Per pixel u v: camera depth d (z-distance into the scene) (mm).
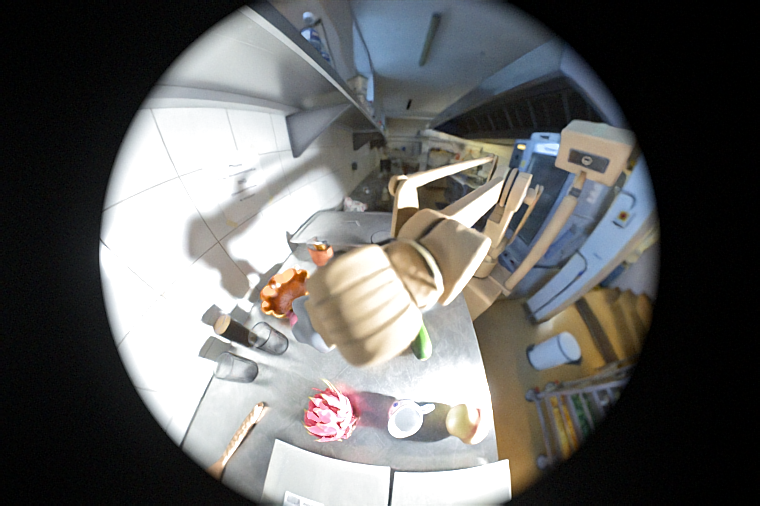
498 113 1338
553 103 548
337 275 77
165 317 125
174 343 131
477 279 607
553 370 689
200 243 223
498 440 438
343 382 253
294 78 208
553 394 399
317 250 492
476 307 573
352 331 71
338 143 1013
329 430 133
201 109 135
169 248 147
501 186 241
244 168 319
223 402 155
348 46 689
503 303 1404
